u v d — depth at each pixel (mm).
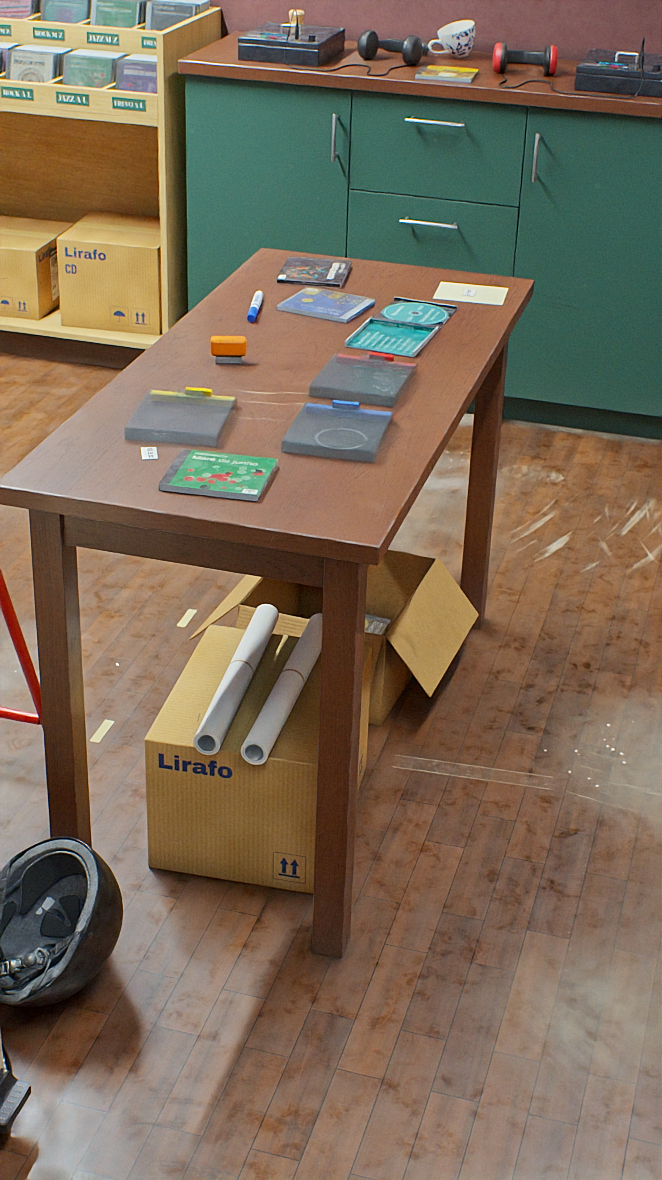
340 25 4468
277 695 2625
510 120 4022
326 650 2264
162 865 2696
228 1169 2155
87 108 4308
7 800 2856
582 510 3964
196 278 4458
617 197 4035
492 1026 2404
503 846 2785
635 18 4245
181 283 4587
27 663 2766
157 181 4816
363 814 2853
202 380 2620
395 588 3349
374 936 2572
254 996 2444
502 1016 2423
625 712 3170
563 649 3375
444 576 3269
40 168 4903
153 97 4242
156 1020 2393
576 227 4099
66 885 2467
